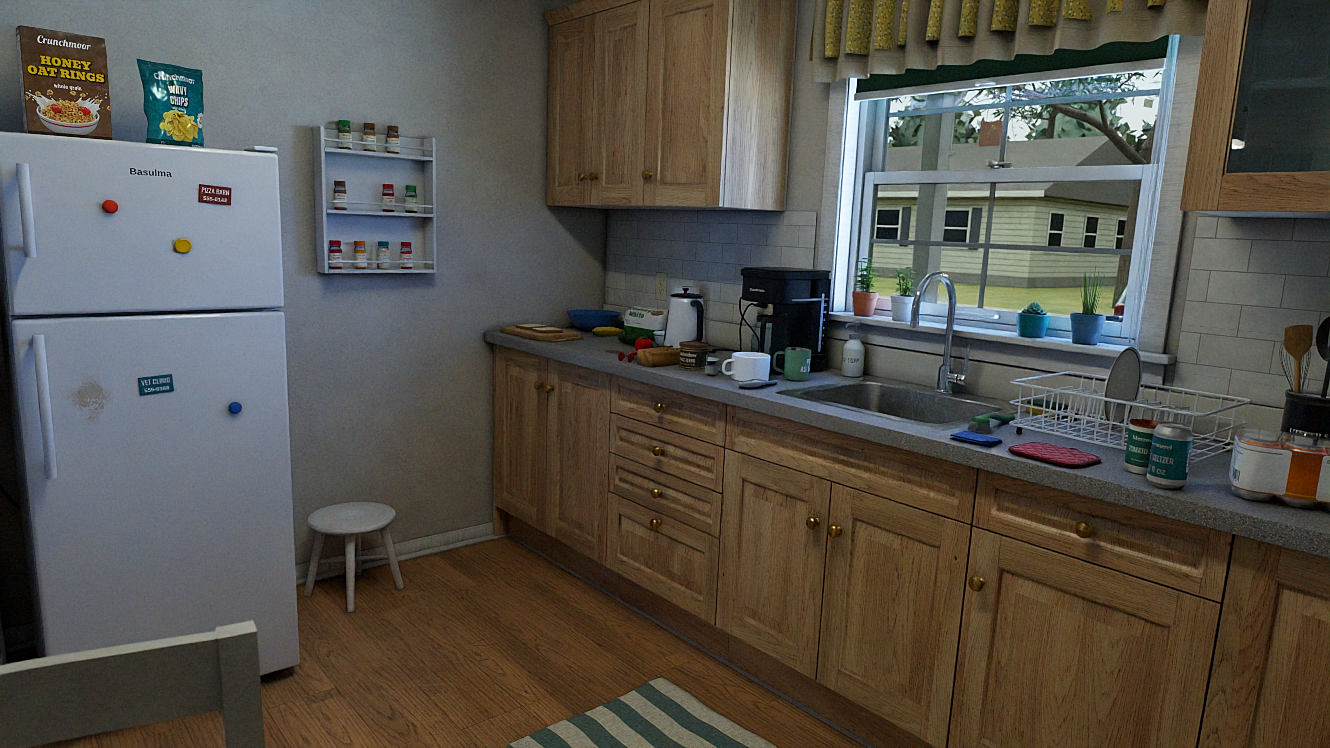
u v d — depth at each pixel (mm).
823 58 2676
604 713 2336
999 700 1866
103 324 2001
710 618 2585
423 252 3217
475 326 3420
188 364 2136
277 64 2779
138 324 2049
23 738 740
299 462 3040
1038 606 1776
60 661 748
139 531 2123
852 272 2850
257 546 2322
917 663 2026
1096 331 2175
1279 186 1592
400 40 3033
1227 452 1878
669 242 3451
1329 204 1536
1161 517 1574
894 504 2032
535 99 3432
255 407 2260
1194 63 1952
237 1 2672
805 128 2868
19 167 1803
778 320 2680
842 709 2297
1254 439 1500
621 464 2869
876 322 2651
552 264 3614
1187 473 1560
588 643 2742
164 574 2177
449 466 3444
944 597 1948
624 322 3466
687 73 2813
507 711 2339
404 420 3282
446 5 3124
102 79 2236
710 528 2549
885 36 2488
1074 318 2192
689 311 2943
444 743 2182
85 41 2197
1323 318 1819
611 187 3184
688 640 2775
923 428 1997
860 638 2148
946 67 2455
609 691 2462
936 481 1940
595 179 3256
